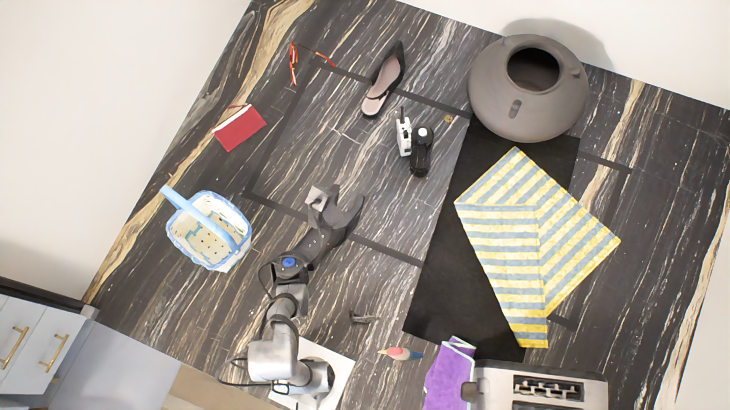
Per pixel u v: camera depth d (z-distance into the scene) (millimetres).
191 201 1496
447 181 1586
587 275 1490
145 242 1583
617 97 1630
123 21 1298
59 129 1239
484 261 1493
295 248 1290
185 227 1536
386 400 1428
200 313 1518
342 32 1742
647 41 1493
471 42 1708
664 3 1362
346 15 1759
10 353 1825
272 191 1606
